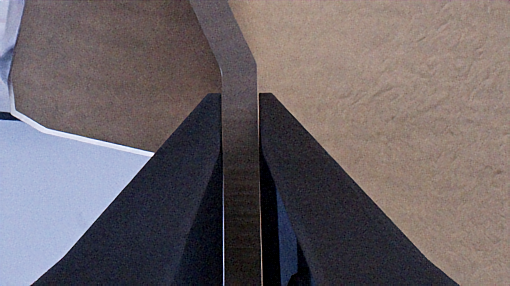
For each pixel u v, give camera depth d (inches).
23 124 28.86
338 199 3.88
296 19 5.59
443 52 5.88
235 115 4.76
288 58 5.63
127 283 3.41
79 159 29.14
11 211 28.13
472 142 5.98
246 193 4.66
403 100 5.89
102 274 3.46
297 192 3.94
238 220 4.64
